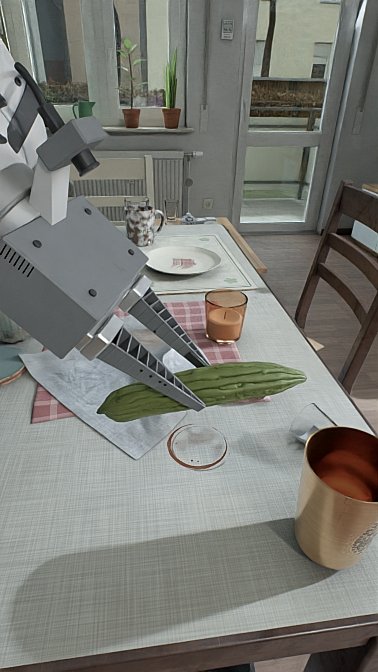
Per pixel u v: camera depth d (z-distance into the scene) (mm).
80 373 594
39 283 264
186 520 394
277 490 426
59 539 375
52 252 276
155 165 3075
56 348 293
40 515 396
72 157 264
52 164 261
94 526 387
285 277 2824
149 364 326
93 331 287
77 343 287
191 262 973
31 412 523
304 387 578
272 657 386
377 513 292
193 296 832
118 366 307
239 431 500
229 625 317
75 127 245
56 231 292
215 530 385
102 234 333
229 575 350
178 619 320
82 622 317
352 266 3031
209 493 421
